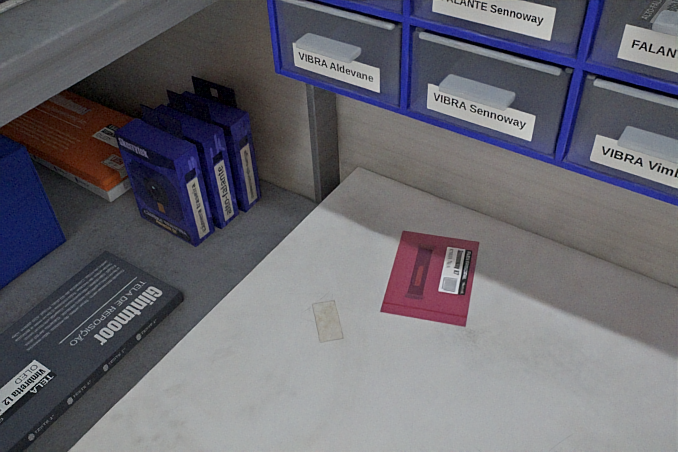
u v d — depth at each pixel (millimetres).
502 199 531
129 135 579
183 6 391
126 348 531
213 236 629
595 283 489
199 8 403
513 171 508
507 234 530
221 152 592
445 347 454
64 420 494
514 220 537
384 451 401
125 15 359
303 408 424
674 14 270
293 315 479
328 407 424
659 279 491
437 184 561
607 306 474
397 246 525
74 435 485
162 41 658
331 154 595
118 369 525
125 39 365
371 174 591
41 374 508
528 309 475
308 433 412
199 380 443
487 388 430
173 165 555
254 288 499
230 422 419
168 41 652
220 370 448
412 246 524
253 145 622
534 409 417
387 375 440
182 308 567
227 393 435
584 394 423
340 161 614
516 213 531
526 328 463
